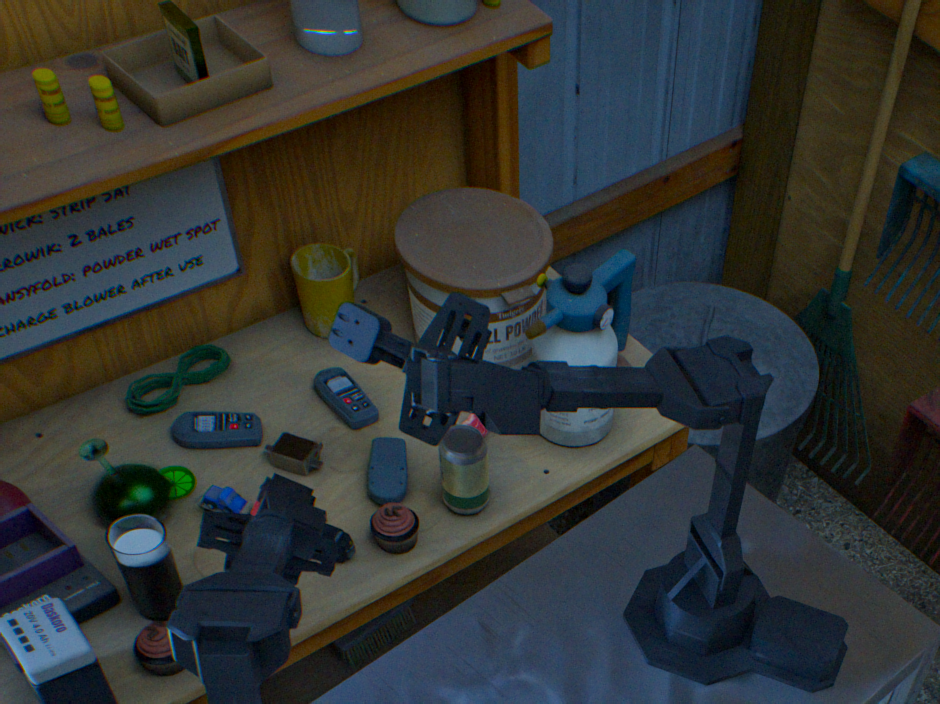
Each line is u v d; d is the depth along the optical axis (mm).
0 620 1545
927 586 3032
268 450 1884
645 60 2538
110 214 1780
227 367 1977
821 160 2678
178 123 1581
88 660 1547
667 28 2546
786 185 2788
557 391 1293
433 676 1686
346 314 1298
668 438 2074
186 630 1164
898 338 2761
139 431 1900
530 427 1296
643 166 2719
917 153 2492
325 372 1969
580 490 1997
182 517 1819
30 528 1723
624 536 1855
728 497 1556
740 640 1741
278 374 1994
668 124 2692
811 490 3173
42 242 1745
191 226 1868
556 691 1691
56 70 1607
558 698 1685
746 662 1736
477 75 1985
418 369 1279
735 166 2861
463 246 1912
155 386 1943
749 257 2981
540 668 1709
